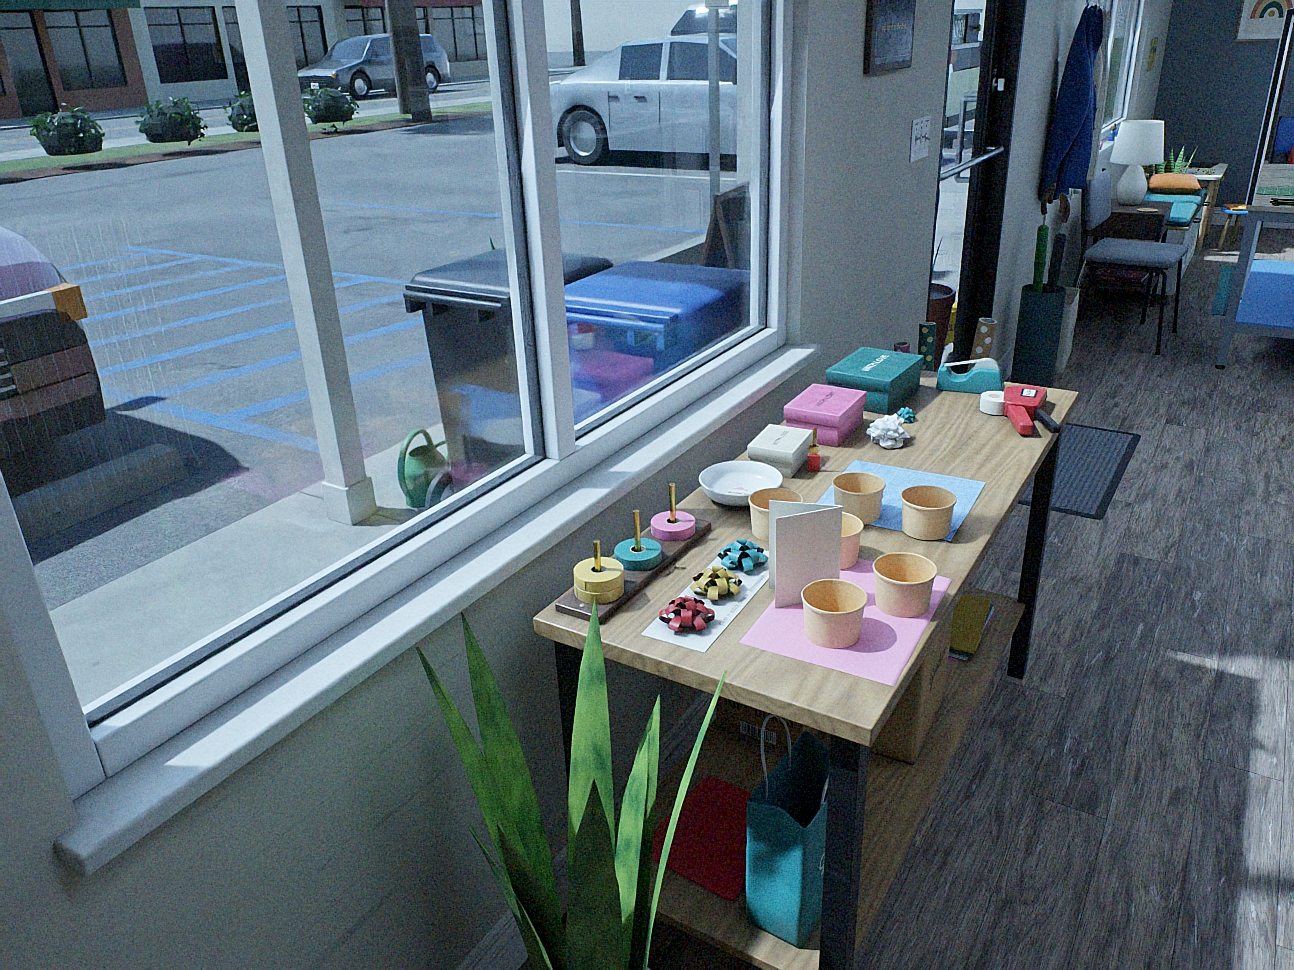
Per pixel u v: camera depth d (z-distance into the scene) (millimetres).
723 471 1829
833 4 2170
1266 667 2509
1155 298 5725
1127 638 2647
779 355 2309
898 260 2901
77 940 1021
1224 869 1927
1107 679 2488
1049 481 2270
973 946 1790
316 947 1332
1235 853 1962
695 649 1354
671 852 1726
